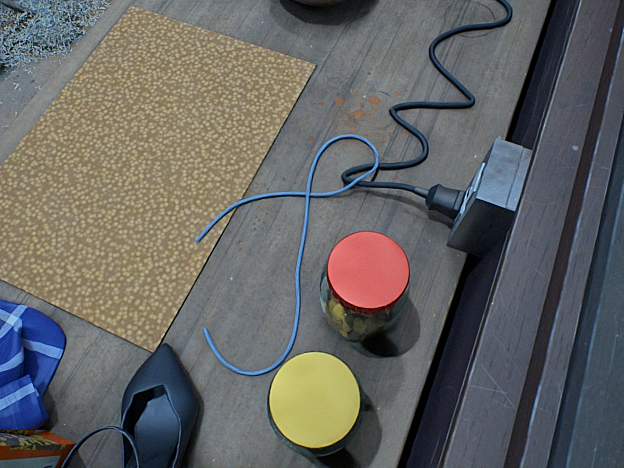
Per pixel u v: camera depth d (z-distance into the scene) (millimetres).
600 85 440
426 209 546
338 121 601
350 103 612
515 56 636
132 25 677
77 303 509
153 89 628
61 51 1871
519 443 306
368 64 638
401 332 489
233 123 601
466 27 653
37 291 516
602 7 490
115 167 579
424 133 590
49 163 584
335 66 639
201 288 515
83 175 576
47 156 589
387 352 481
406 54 644
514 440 316
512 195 421
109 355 488
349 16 676
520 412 325
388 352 481
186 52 653
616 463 318
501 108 602
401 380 470
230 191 560
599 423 301
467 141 583
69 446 444
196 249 531
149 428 445
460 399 343
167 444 431
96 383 477
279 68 636
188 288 512
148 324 497
